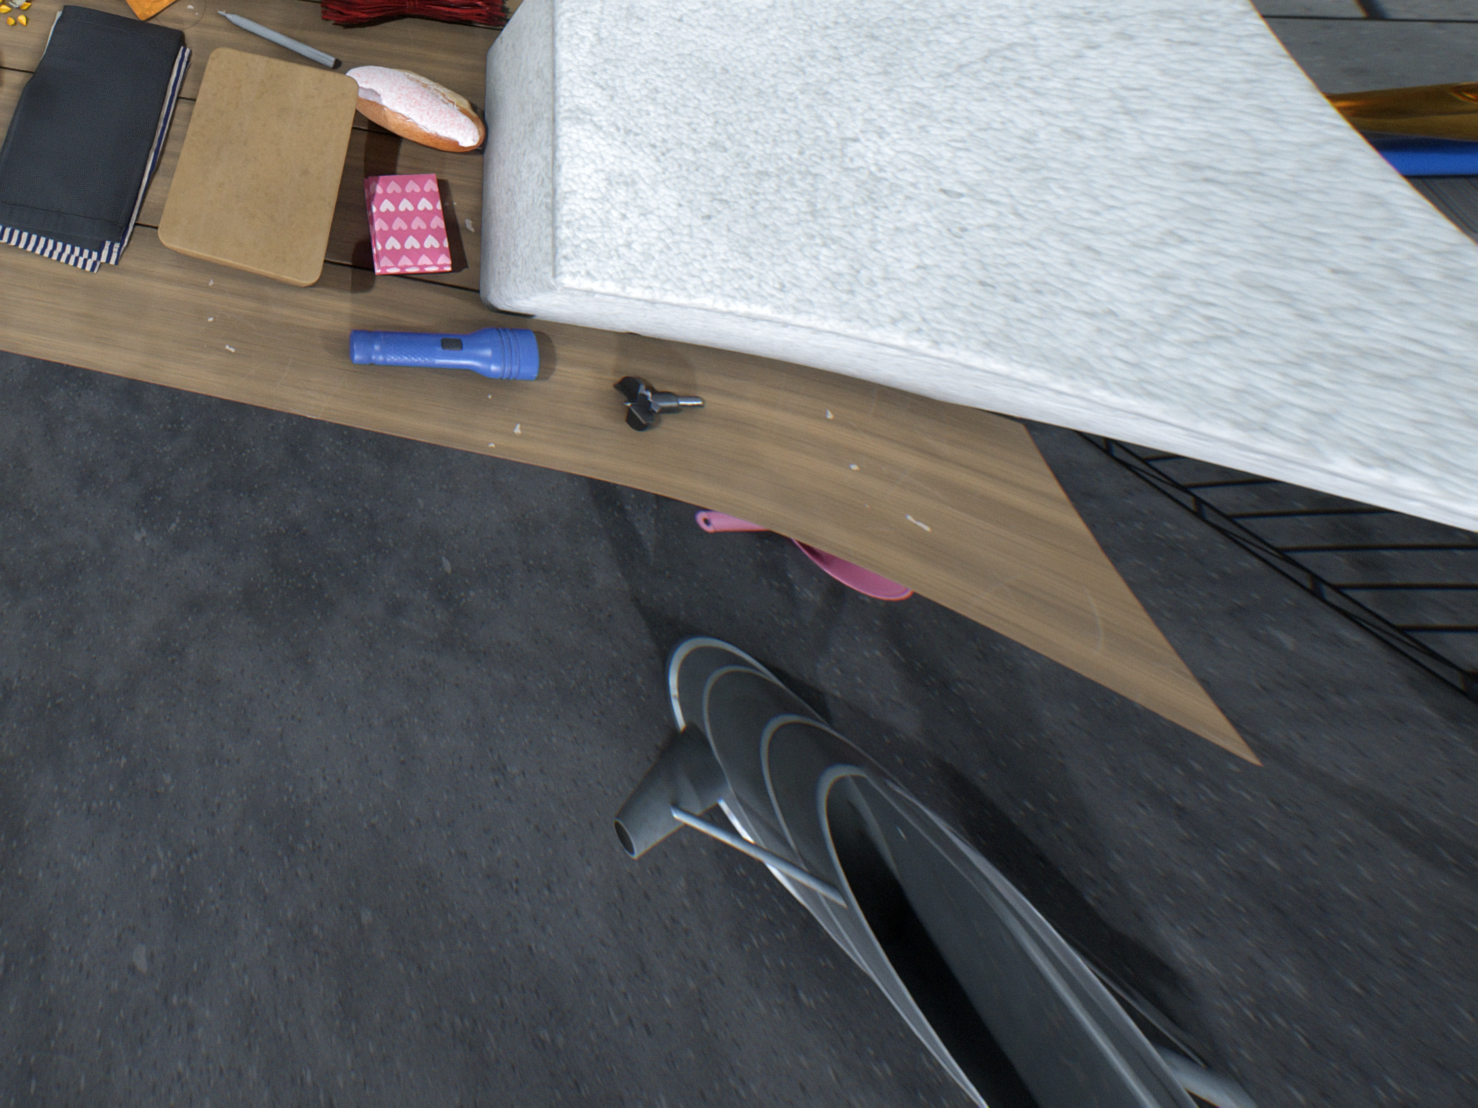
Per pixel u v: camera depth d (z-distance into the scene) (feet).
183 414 4.686
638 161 1.873
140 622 4.288
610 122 1.914
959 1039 3.731
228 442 4.615
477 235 2.526
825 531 2.198
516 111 2.292
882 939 3.973
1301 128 1.872
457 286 2.475
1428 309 1.760
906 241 1.781
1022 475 2.262
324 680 4.159
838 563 4.265
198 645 4.237
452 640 4.199
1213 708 2.153
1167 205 1.813
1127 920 4.065
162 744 4.104
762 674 3.973
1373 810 4.230
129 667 4.217
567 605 4.240
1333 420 1.692
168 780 4.062
